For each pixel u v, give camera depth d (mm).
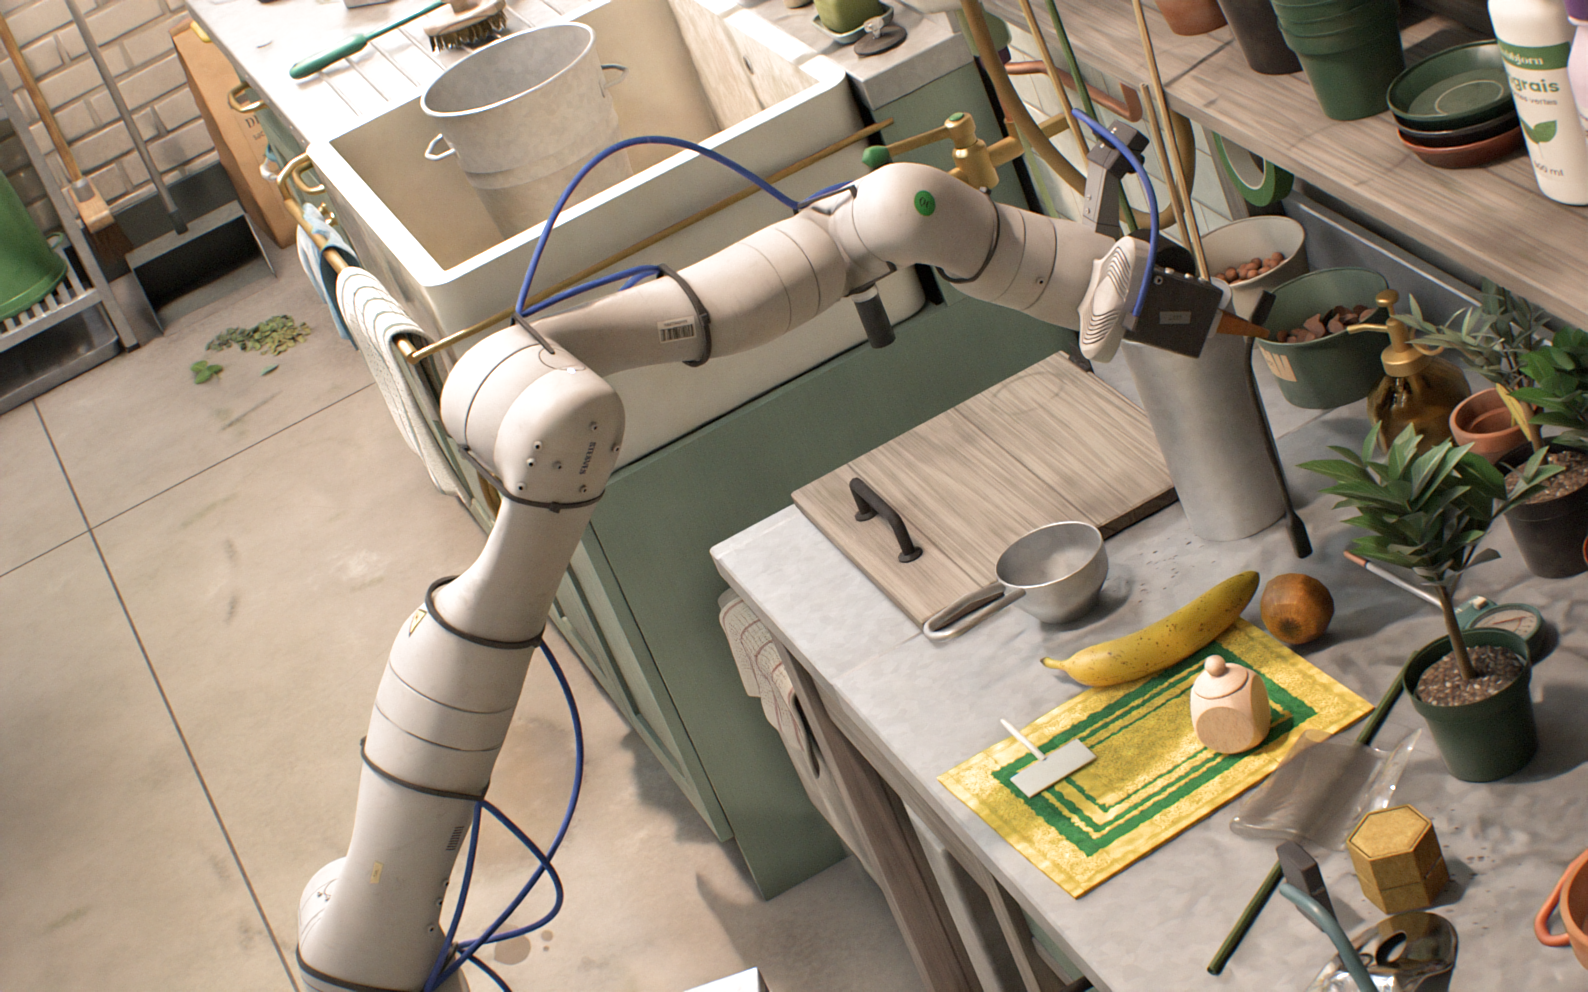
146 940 4404
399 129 4136
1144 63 2573
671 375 3703
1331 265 2929
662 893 4065
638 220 3620
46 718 5087
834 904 3915
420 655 2145
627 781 4320
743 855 3951
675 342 2179
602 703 4517
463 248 4218
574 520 2118
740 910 3973
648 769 4327
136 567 5447
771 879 3961
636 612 3771
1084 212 2349
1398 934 2133
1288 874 2169
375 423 5597
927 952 3109
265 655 5003
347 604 5051
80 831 4733
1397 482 2133
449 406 2111
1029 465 2812
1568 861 2132
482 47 4113
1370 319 2709
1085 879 2302
